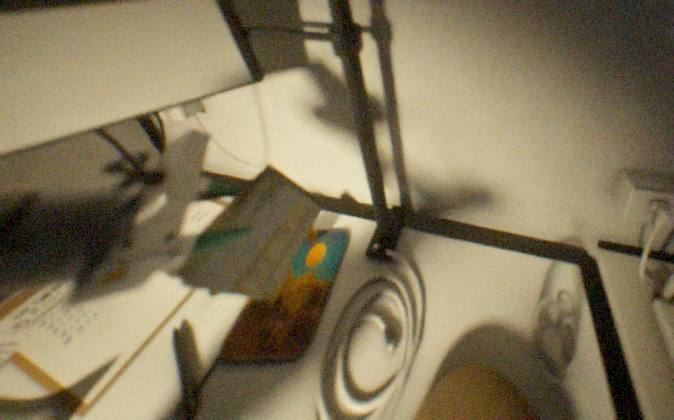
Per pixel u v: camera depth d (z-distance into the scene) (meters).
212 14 0.277
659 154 0.364
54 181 0.443
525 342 0.353
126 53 0.248
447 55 0.362
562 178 0.417
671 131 0.346
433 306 0.385
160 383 0.317
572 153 0.392
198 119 0.537
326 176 0.537
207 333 0.357
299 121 0.480
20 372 0.324
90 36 0.228
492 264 0.435
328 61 0.406
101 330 0.356
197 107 0.505
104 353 0.337
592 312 0.563
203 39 0.282
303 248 0.451
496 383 0.302
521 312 0.381
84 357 0.334
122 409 0.300
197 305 0.383
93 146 0.485
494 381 0.303
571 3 0.301
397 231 0.474
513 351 0.345
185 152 0.227
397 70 0.389
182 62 0.279
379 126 0.446
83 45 0.228
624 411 0.625
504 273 0.424
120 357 0.334
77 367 0.326
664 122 0.342
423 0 0.334
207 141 0.254
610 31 0.306
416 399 0.309
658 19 0.291
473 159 0.437
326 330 0.361
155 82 0.272
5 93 0.212
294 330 0.359
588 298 0.544
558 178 0.419
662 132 0.349
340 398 0.309
